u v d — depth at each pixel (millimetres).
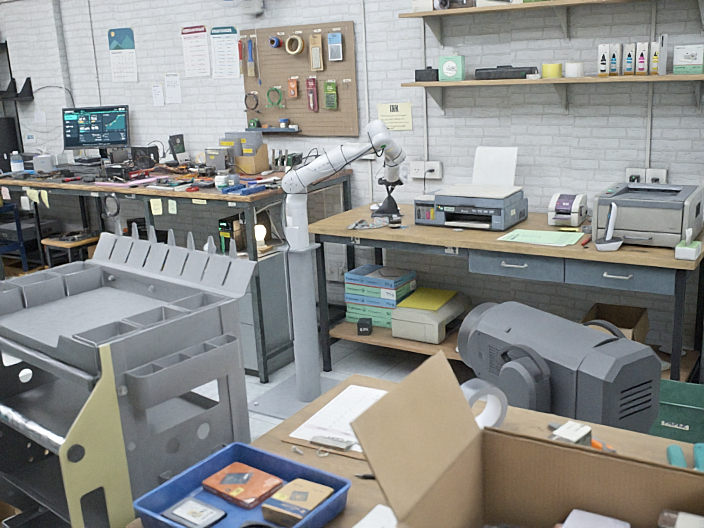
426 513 1074
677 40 3168
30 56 5403
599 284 2970
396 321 3675
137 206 5260
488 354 2473
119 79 5045
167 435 1580
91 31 5083
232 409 1705
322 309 3767
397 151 3367
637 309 3359
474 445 1212
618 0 3051
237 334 1687
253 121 4423
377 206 3908
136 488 1533
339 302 4497
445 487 1125
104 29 5011
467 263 3970
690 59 3034
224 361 1596
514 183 3720
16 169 4752
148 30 4797
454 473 1150
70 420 1831
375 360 3969
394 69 3923
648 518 1124
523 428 1634
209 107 4676
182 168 4498
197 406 1871
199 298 1730
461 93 3755
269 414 3395
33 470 2025
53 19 5173
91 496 1887
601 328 3156
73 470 1418
